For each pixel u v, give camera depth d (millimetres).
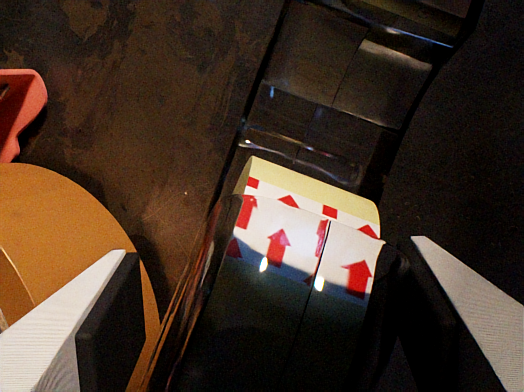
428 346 85
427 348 86
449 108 185
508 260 180
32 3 256
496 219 181
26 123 254
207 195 226
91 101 245
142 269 232
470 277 89
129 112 238
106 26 240
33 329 88
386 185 196
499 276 181
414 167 192
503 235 180
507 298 81
